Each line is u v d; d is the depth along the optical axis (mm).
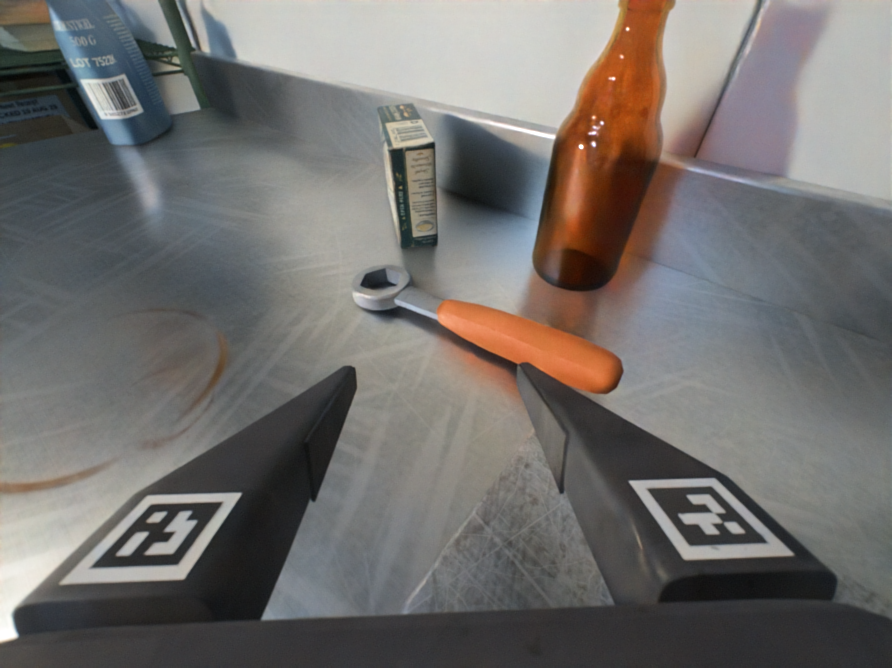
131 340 246
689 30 256
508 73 347
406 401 214
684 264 306
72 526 164
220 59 571
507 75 348
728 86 260
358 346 245
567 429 98
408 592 148
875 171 237
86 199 395
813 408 213
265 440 91
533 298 283
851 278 246
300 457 90
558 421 102
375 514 169
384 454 190
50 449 190
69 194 404
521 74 340
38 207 381
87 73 459
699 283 299
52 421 202
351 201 399
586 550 143
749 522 65
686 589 57
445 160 403
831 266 249
